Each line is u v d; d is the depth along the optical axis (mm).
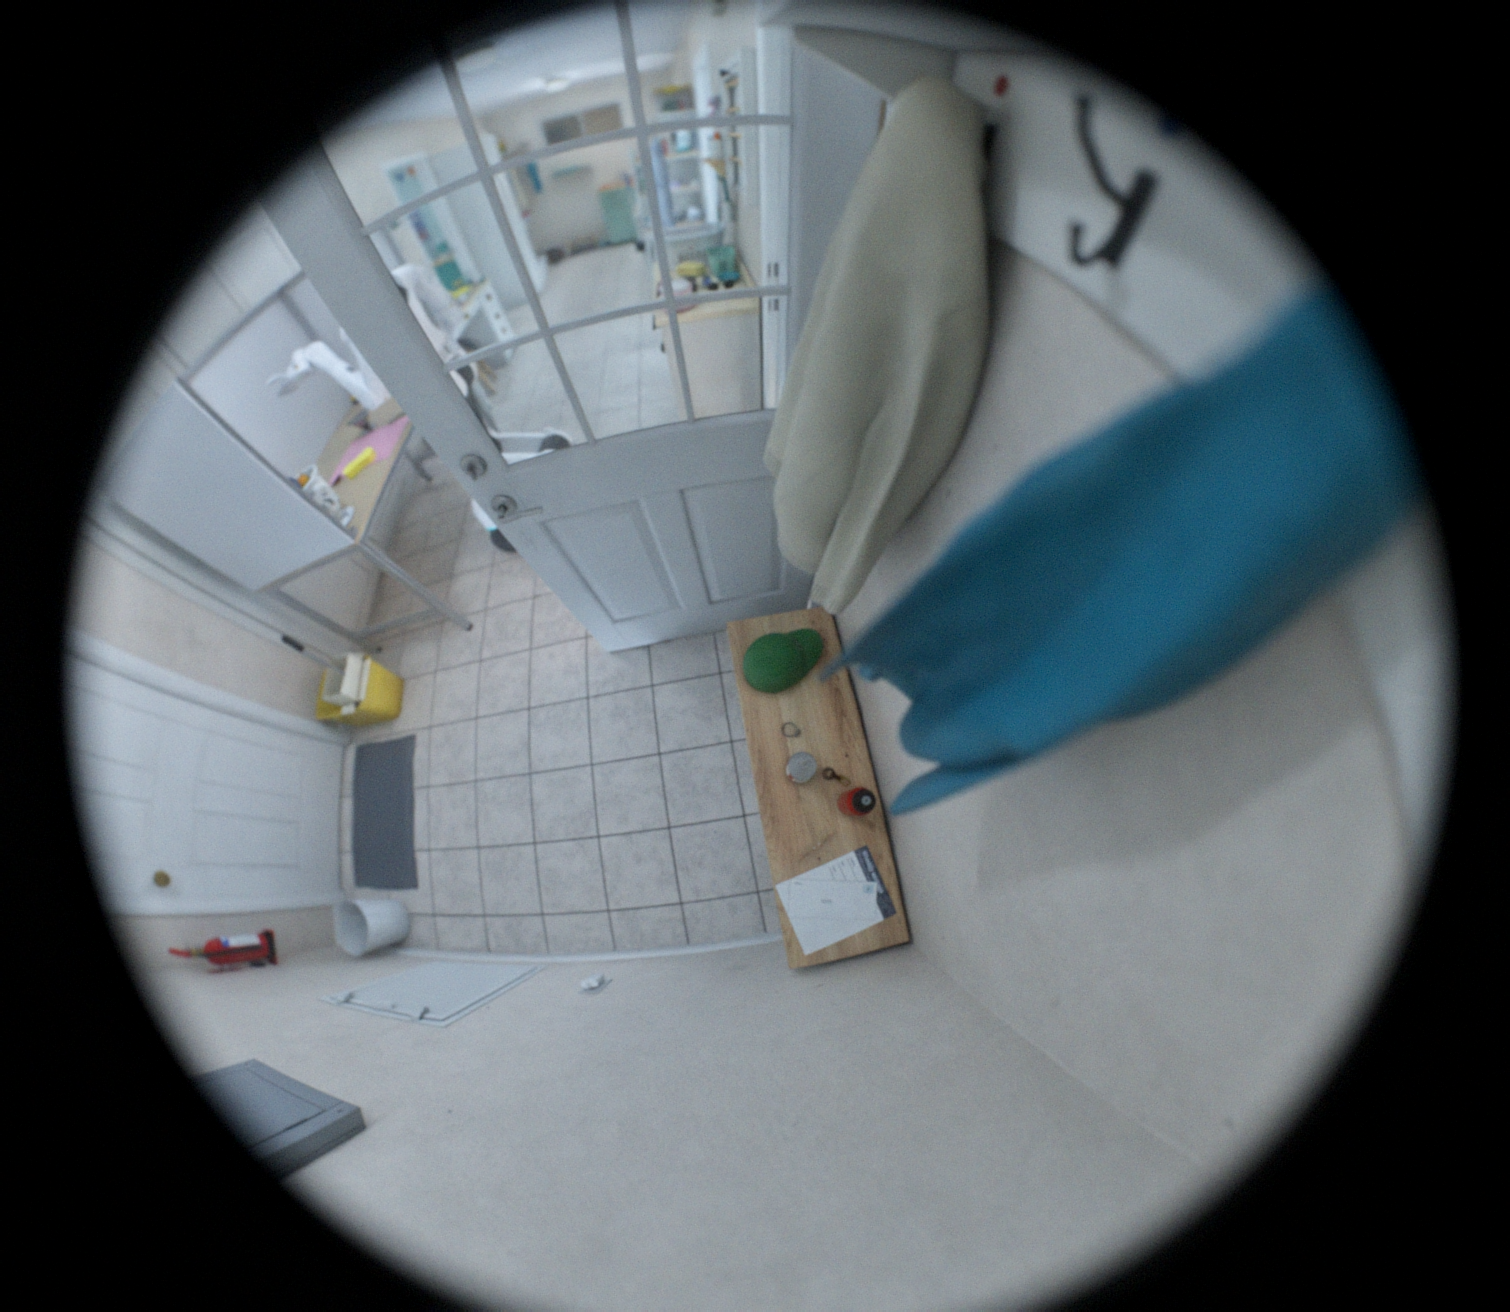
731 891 1413
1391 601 64
